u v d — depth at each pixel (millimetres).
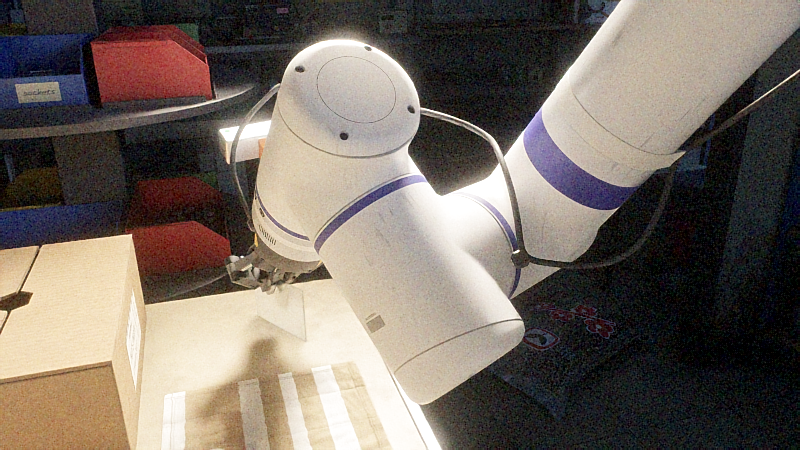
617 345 2035
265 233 564
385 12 3261
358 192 450
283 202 501
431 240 445
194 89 896
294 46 3033
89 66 899
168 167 3611
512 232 492
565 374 1883
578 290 2532
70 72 944
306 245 548
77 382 507
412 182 465
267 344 729
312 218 467
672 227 2192
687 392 1930
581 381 1933
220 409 622
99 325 558
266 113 1605
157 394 647
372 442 575
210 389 652
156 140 1439
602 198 485
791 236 1851
